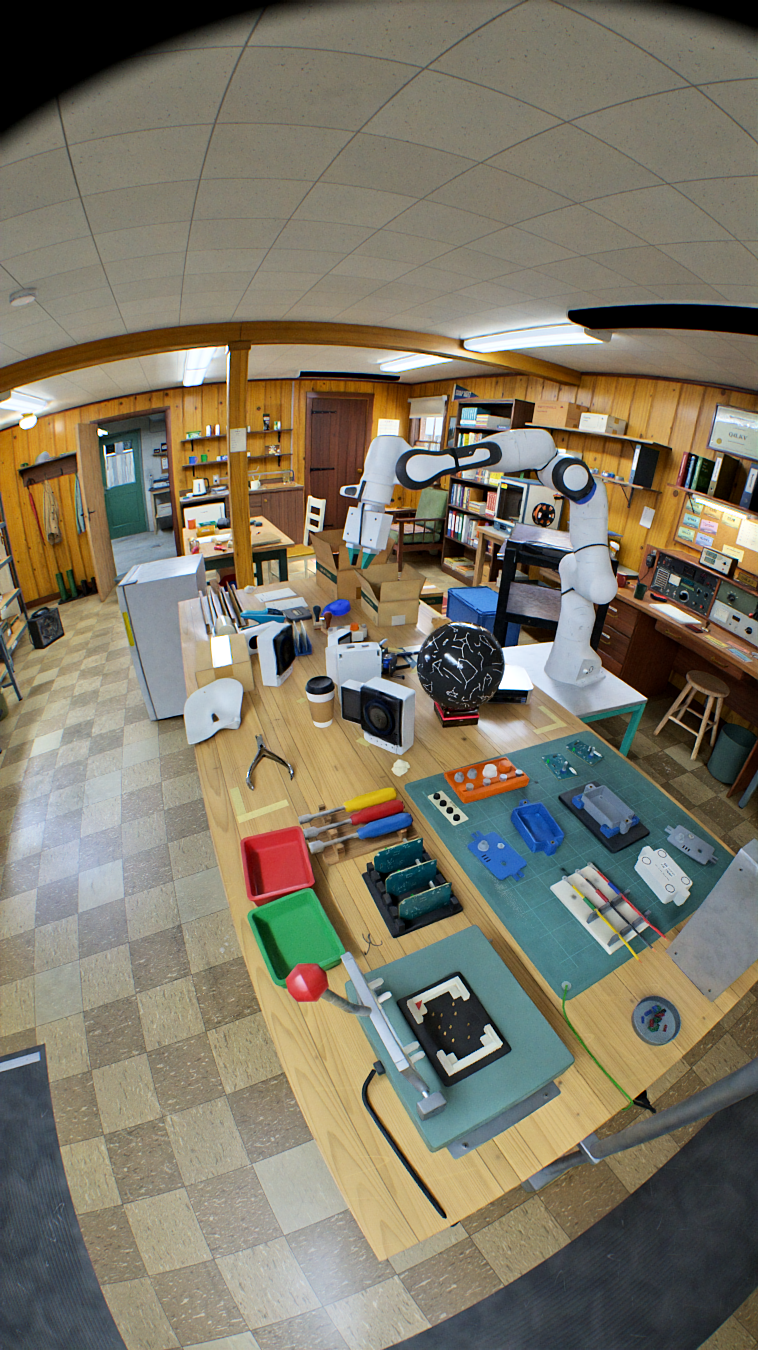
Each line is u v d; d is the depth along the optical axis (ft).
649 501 9.673
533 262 3.282
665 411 8.201
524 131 0.953
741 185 0.983
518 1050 1.680
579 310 4.594
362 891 2.369
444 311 5.621
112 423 16.579
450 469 3.072
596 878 2.578
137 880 5.385
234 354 5.820
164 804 6.466
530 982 2.100
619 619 9.225
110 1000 4.127
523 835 2.762
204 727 3.204
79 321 2.968
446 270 3.756
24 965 4.054
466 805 2.933
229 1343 1.916
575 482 3.288
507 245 2.899
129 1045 3.829
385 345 7.160
